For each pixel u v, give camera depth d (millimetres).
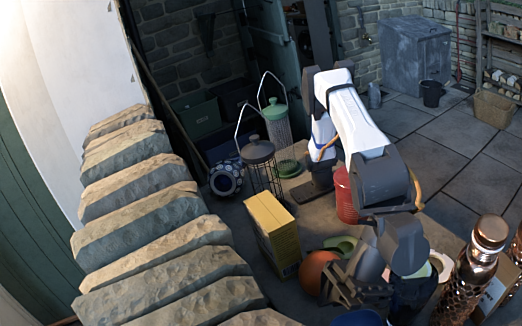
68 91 848
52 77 798
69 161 940
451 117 2532
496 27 2194
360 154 392
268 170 1036
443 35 2823
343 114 440
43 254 1240
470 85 3065
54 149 894
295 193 884
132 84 956
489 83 2638
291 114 2134
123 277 388
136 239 441
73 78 840
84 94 883
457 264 355
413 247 319
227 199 949
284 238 582
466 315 370
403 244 318
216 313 307
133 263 402
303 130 2000
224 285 335
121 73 921
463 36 2940
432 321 441
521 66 2323
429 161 2078
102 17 805
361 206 385
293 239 595
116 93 940
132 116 908
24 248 1168
